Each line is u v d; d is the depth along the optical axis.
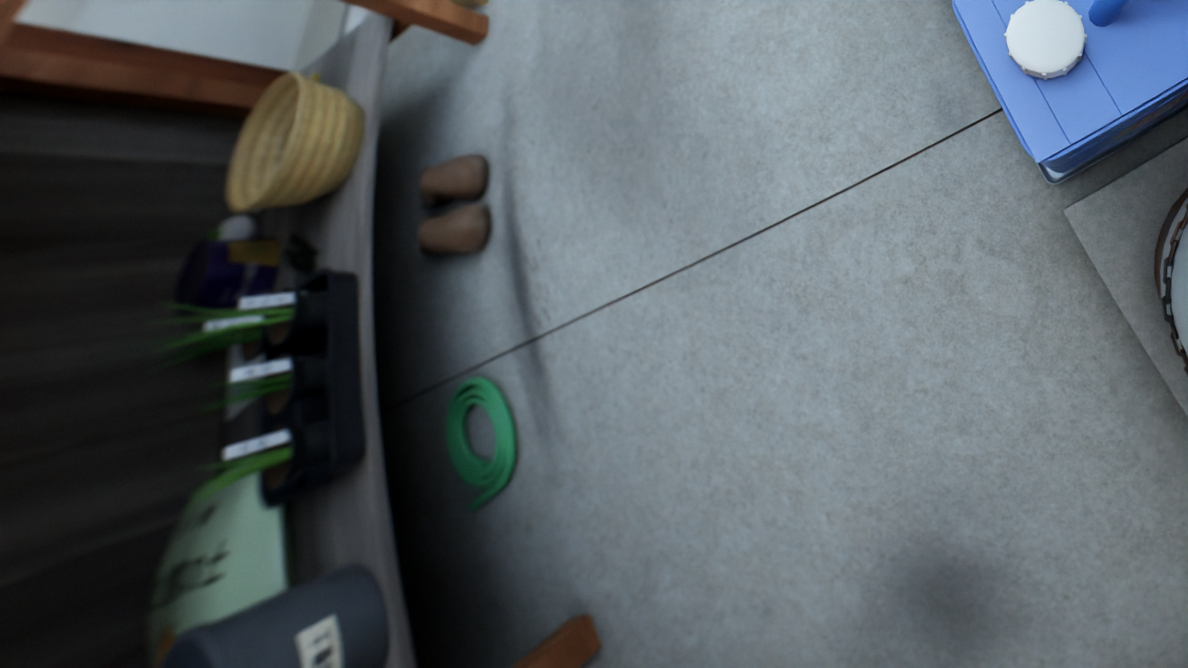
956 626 0.409
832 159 0.687
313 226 0.362
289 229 0.351
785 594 0.407
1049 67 0.375
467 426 0.430
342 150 0.390
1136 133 0.709
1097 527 0.485
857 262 0.630
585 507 0.416
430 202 0.559
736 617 0.380
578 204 0.624
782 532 0.451
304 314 0.268
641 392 0.513
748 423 0.517
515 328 0.518
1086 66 0.403
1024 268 0.637
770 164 0.679
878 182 0.677
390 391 0.421
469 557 0.337
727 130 0.695
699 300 0.586
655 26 0.761
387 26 0.526
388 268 0.514
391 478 0.358
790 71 0.737
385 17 0.526
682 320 0.570
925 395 0.560
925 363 0.578
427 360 0.461
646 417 0.497
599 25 0.759
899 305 0.609
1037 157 0.375
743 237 0.632
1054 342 0.597
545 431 0.456
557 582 0.353
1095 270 0.637
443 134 0.643
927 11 0.780
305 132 0.338
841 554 0.446
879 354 0.580
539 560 0.362
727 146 0.685
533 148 0.654
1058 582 0.446
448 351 0.476
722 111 0.707
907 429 0.537
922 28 0.769
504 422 0.437
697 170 0.667
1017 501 0.500
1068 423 0.550
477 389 0.452
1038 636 0.407
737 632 0.370
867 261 0.632
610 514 0.419
